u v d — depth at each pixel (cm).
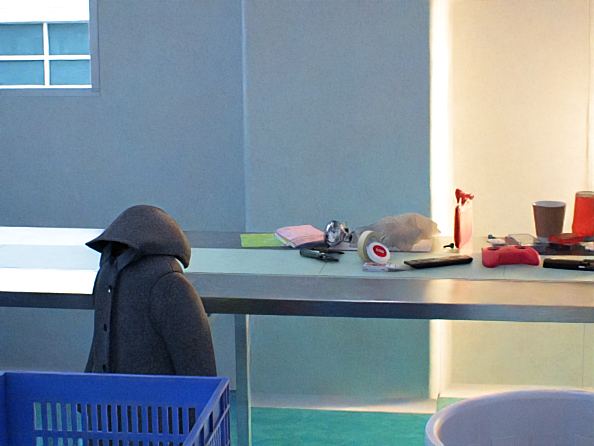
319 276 430.2
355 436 535.6
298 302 406.6
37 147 587.9
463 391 578.5
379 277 428.1
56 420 247.9
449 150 563.2
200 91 573.8
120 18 573.3
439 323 569.3
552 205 472.4
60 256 458.3
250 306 408.9
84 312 597.4
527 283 419.1
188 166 579.9
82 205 589.3
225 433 242.2
